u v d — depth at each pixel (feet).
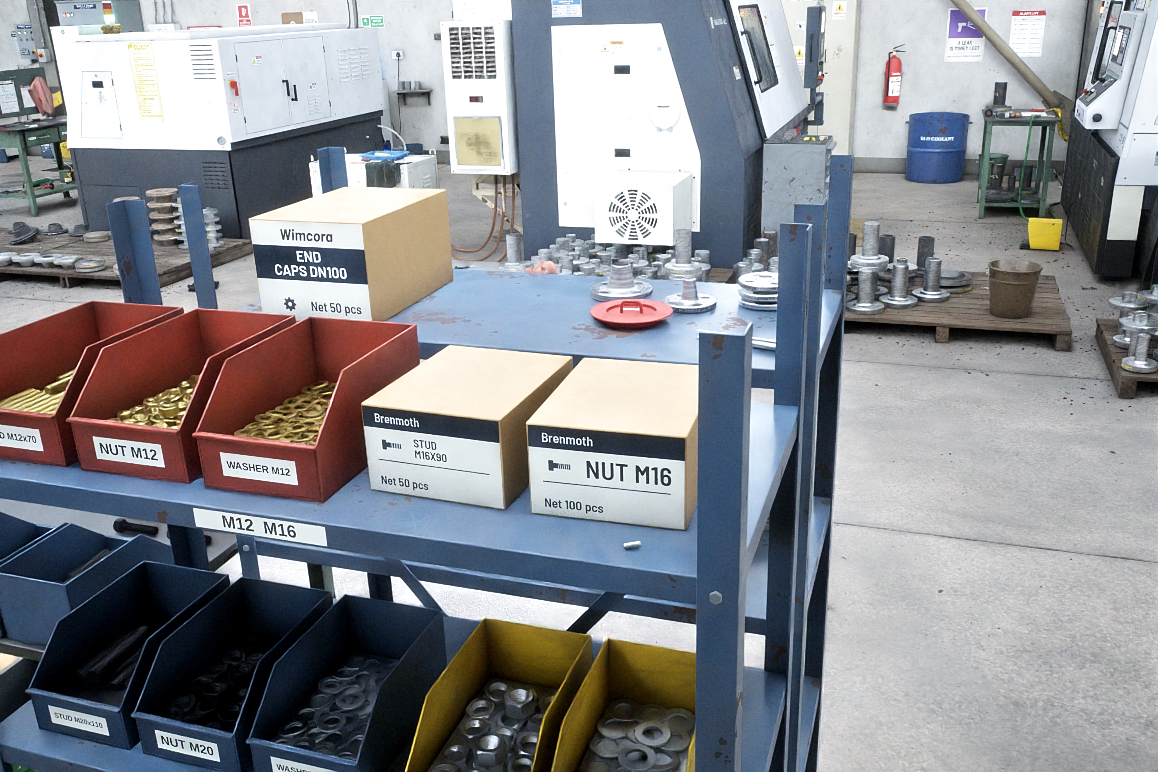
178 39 25.832
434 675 4.540
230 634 4.836
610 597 4.905
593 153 22.466
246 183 26.990
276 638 4.855
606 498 3.343
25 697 8.659
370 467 3.617
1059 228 24.130
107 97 26.800
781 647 4.685
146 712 4.335
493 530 3.348
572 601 5.482
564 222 23.222
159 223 26.121
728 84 21.557
